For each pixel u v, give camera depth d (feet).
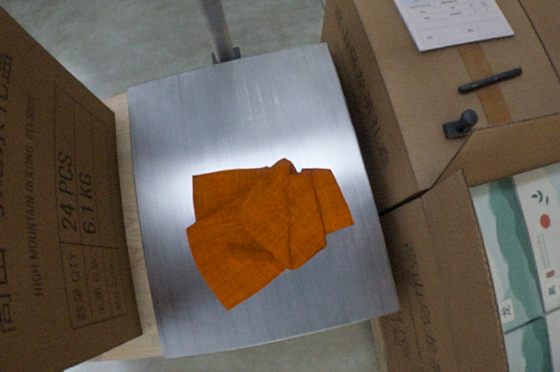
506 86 1.647
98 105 2.046
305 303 1.729
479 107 1.619
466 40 1.687
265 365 3.129
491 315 0.918
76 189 1.620
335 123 1.946
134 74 3.845
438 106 1.618
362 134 2.271
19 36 1.248
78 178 1.660
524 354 1.392
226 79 2.015
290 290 1.745
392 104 1.624
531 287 1.468
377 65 1.702
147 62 3.879
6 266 0.993
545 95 1.641
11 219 1.078
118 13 4.072
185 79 2.020
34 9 4.171
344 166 1.889
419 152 1.565
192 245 1.787
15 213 1.109
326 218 1.815
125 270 1.981
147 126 1.954
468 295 1.115
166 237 1.809
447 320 1.438
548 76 1.668
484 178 1.496
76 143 1.698
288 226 1.731
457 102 1.624
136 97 1.998
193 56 3.884
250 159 1.902
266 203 1.748
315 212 1.782
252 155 1.907
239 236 1.793
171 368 3.116
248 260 1.754
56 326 1.185
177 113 1.969
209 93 1.995
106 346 1.518
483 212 1.558
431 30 1.698
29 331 1.018
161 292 1.742
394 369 2.560
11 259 1.028
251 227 1.718
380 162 2.018
